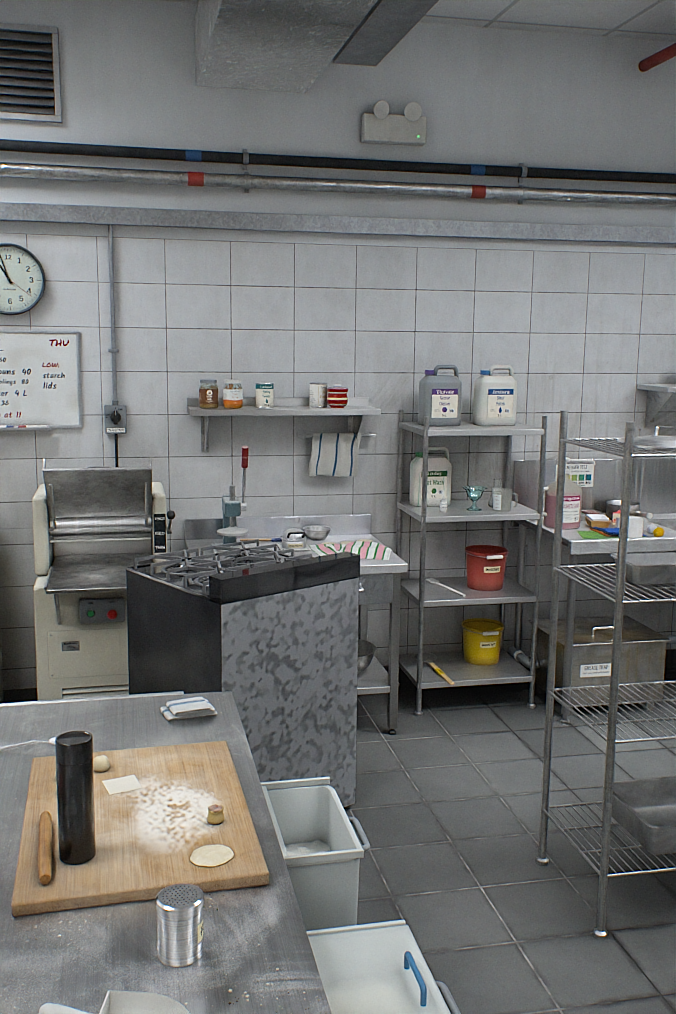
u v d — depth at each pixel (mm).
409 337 4844
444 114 4700
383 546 4556
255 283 4643
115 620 4081
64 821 1788
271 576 3344
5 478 4551
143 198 4475
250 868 1794
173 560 3645
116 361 4569
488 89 4725
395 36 4077
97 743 2393
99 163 4412
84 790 1784
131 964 1564
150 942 1620
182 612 3417
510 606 5203
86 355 4536
